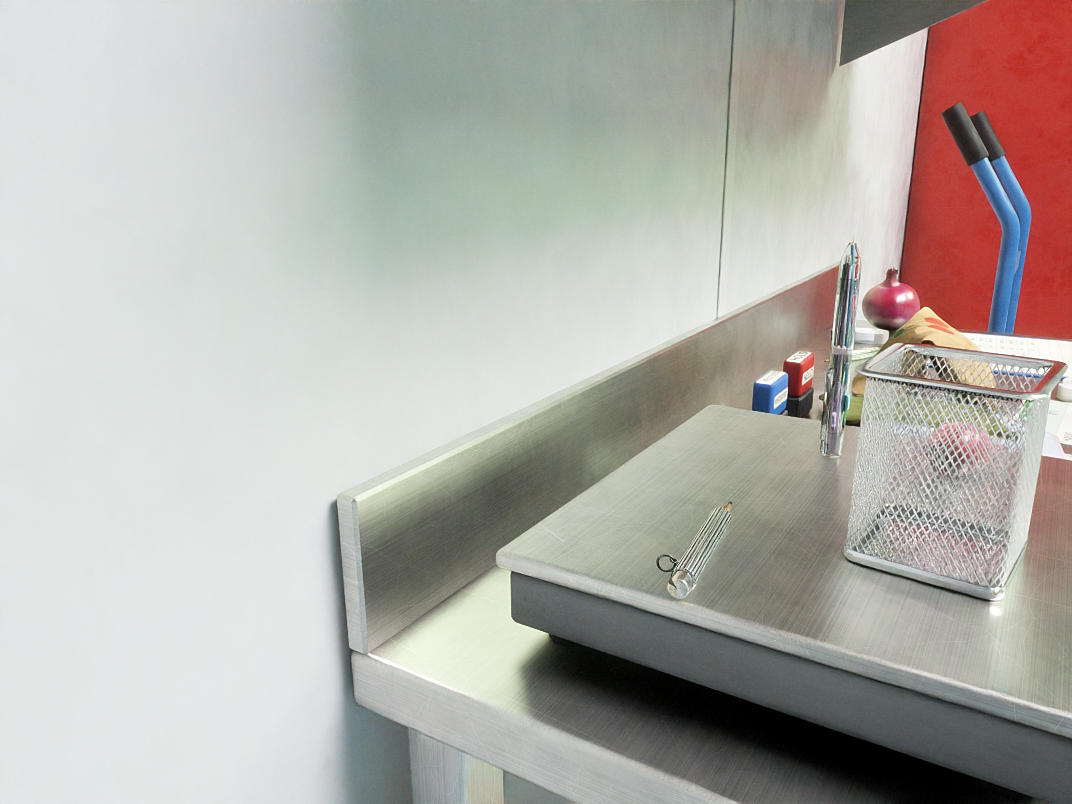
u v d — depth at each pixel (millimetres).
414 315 456
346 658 450
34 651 304
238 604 381
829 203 1196
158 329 327
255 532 383
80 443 307
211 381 351
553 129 547
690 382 782
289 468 395
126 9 297
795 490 505
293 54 362
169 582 348
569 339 607
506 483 531
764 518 467
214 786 385
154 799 358
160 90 313
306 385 397
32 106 276
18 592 295
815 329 1165
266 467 383
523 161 523
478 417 523
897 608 374
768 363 992
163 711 355
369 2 395
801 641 352
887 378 380
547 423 564
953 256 1733
